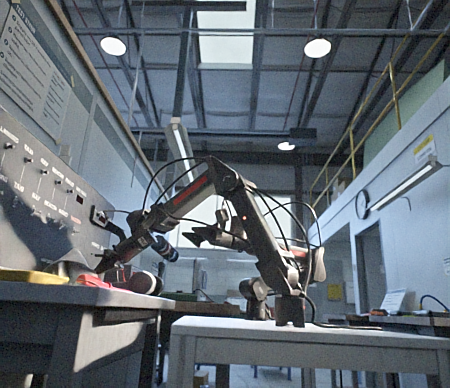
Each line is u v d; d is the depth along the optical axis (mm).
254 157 9081
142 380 1160
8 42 1058
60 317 614
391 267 3832
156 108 8324
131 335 937
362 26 6152
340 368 542
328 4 5872
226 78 7326
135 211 1041
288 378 4857
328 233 6511
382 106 7755
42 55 1240
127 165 2239
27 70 1157
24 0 1132
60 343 599
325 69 5964
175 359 529
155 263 3108
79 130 1554
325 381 4945
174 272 8101
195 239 1164
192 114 8335
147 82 7577
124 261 994
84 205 1160
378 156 4249
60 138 1385
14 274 629
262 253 771
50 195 947
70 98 1461
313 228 7712
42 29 1239
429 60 6703
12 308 630
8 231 778
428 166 2584
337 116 8124
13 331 617
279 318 704
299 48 6634
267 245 770
